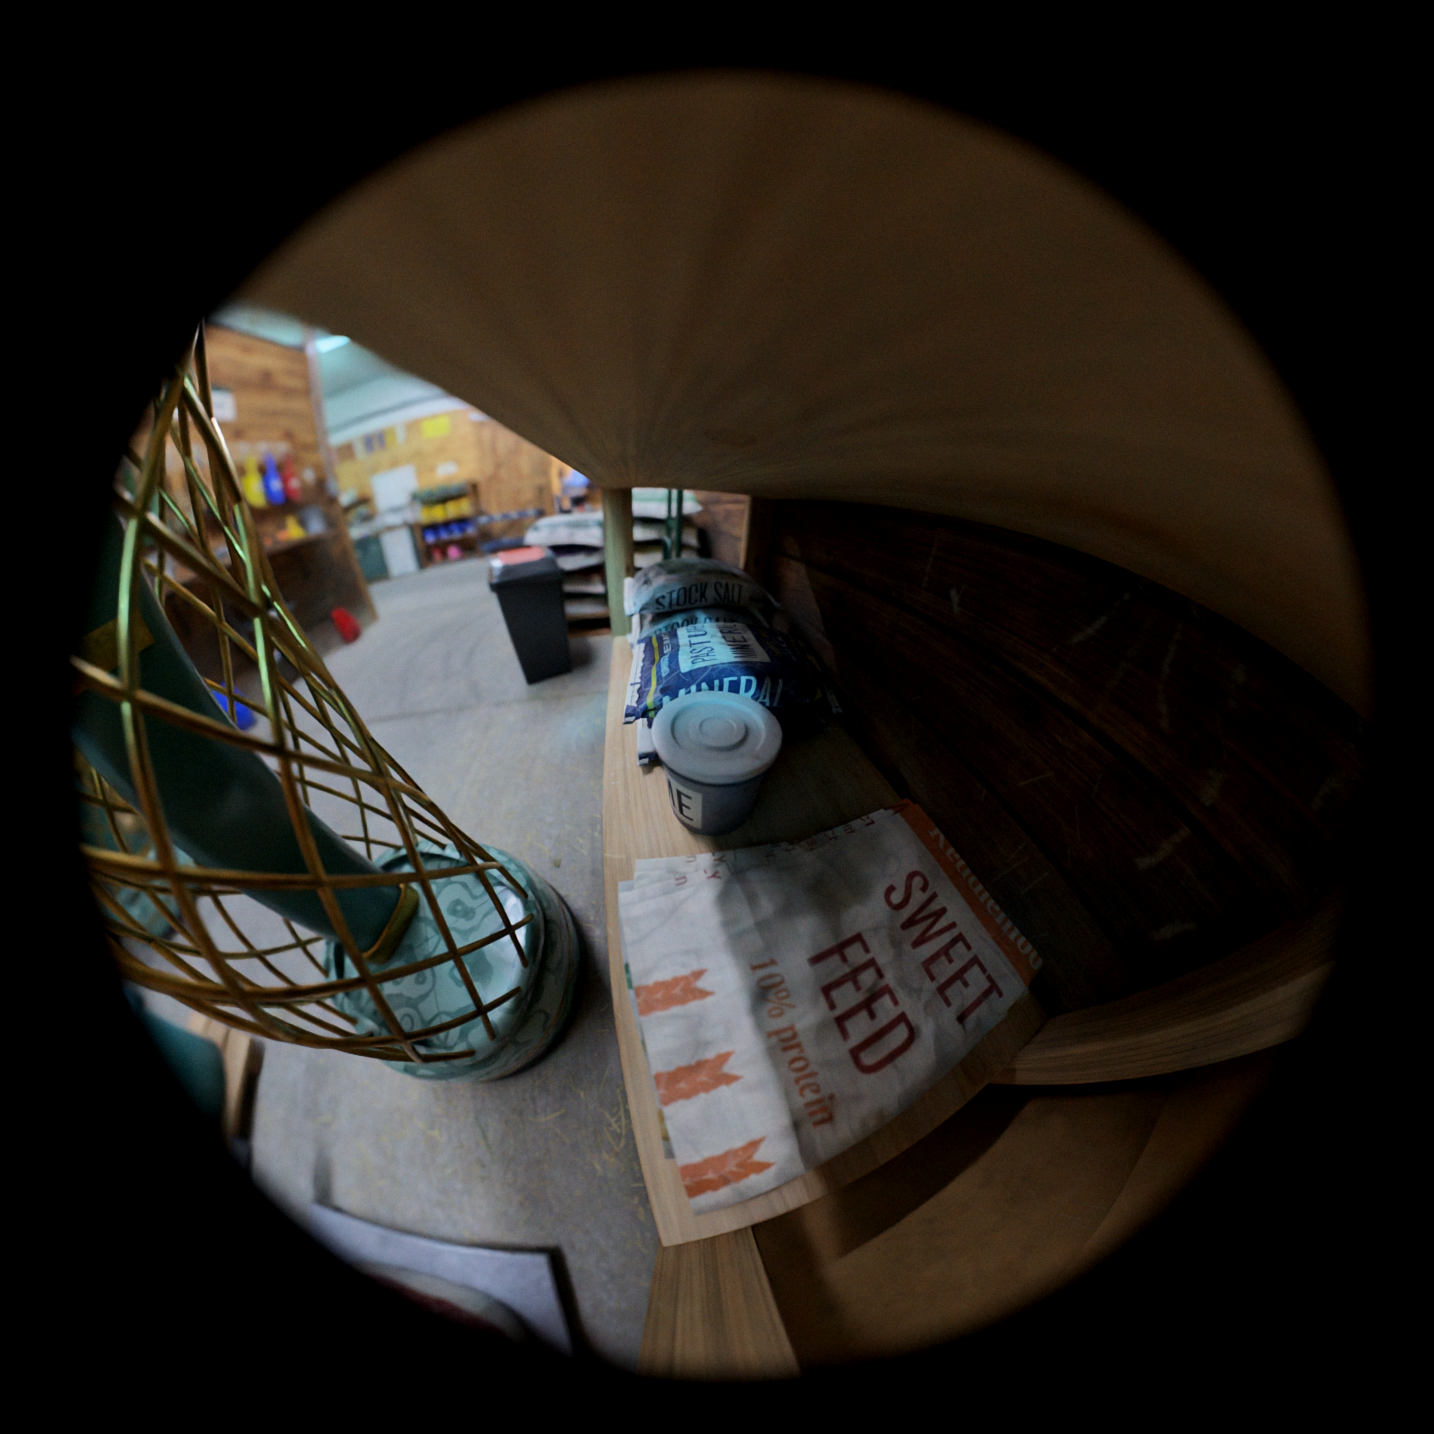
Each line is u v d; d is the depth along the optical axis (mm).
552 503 4273
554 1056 296
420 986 221
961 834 357
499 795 683
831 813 431
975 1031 164
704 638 503
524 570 855
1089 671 190
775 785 468
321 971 155
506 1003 232
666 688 427
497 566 812
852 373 59
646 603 566
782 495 568
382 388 1823
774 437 149
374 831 509
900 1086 136
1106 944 149
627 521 676
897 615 443
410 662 1195
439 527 3540
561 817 665
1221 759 77
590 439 158
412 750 746
